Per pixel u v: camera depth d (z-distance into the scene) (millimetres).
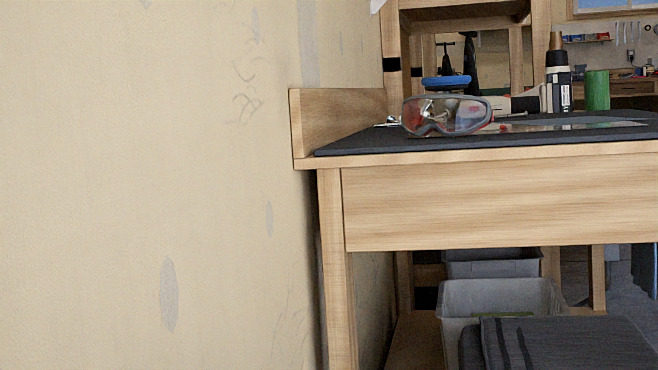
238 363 988
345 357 1392
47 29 570
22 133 531
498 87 9326
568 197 1308
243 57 1075
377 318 2412
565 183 1307
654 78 8396
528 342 1642
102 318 633
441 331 2528
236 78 1037
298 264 1354
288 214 1297
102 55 655
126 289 679
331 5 1826
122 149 684
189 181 845
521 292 2344
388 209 1354
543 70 2810
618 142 1260
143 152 728
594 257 2635
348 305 1389
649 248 2112
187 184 838
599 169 1297
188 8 867
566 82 2318
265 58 1194
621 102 9141
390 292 2822
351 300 1426
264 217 1145
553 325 1746
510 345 1627
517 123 1730
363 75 2348
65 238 581
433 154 1304
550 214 1315
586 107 2418
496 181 1323
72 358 583
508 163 1317
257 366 1073
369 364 2186
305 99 1370
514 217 1324
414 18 4058
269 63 1217
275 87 1248
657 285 2251
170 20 811
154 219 746
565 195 1309
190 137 854
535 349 1596
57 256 569
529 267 2329
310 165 1336
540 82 2816
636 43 9029
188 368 816
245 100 1075
